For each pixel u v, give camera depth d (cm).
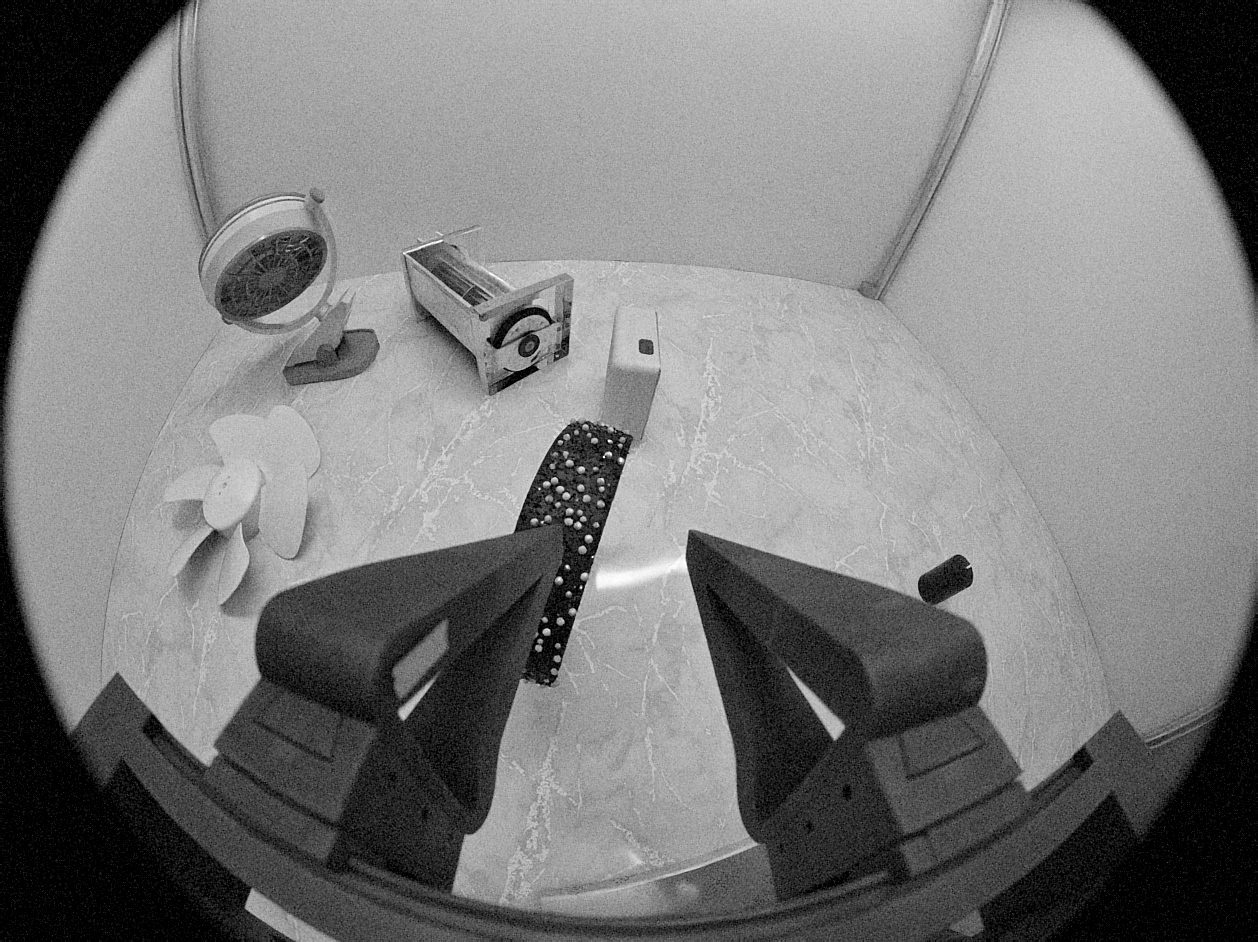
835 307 64.5
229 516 20.6
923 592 30.7
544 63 31.9
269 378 33.3
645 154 45.4
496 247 51.8
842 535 34.1
